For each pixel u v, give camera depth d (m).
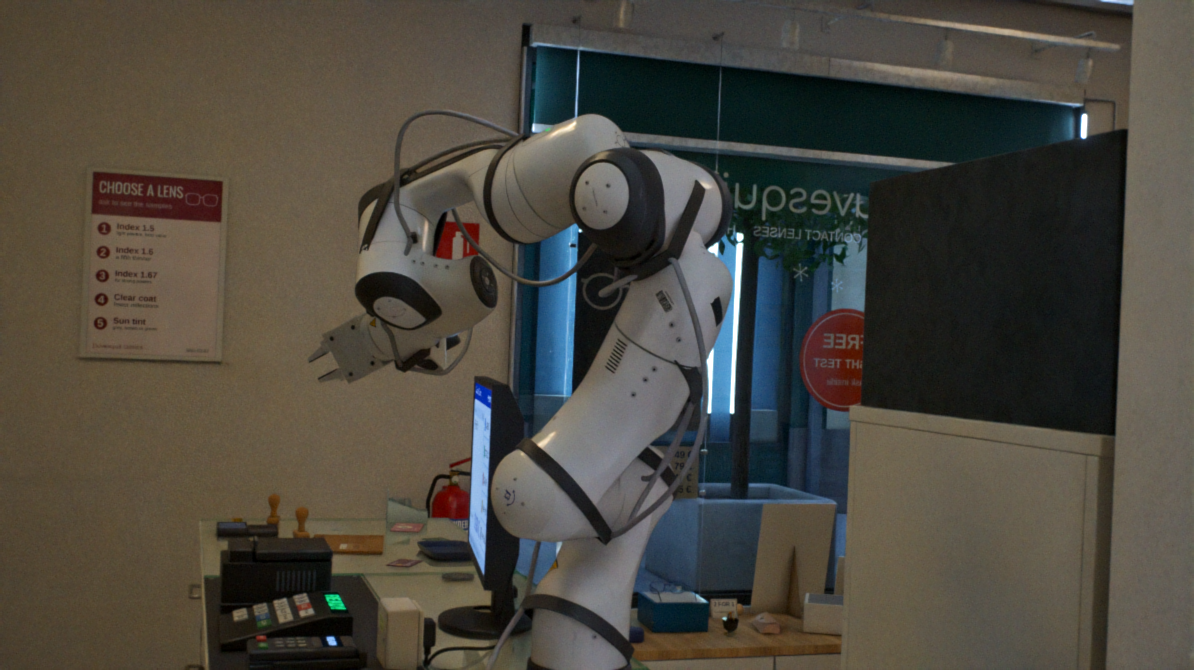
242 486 4.319
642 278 1.345
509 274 1.658
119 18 4.182
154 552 4.237
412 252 1.592
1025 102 5.242
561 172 1.411
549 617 1.416
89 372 4.169
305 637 1.958
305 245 4.372
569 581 1.427
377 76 4.438
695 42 4.756
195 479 4.273
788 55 4.872
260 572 2.261
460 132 4.529
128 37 4.191
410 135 4.476
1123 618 1.095
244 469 4.321
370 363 1.738
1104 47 4.902
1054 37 4.833
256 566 2.258
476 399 2.425
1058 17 5.281
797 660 4.293
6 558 4.101
